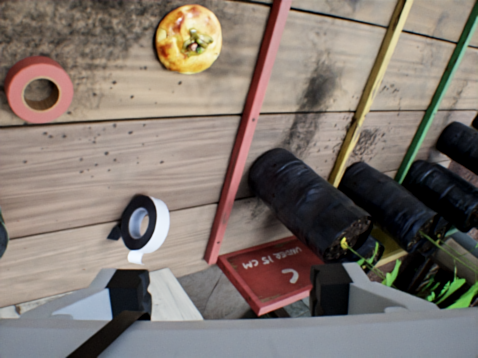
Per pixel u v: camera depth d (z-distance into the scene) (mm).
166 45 431
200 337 75
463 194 856
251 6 479
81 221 520
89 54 407
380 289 108
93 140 466
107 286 116
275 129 624
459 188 869
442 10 688
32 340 73
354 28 594
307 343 72
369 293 108
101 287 115
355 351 69
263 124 604
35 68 362
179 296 619
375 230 911
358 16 584
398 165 916
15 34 356
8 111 393
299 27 537
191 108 517
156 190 562
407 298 101
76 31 386
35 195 462
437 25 704
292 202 573
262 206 714
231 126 572
